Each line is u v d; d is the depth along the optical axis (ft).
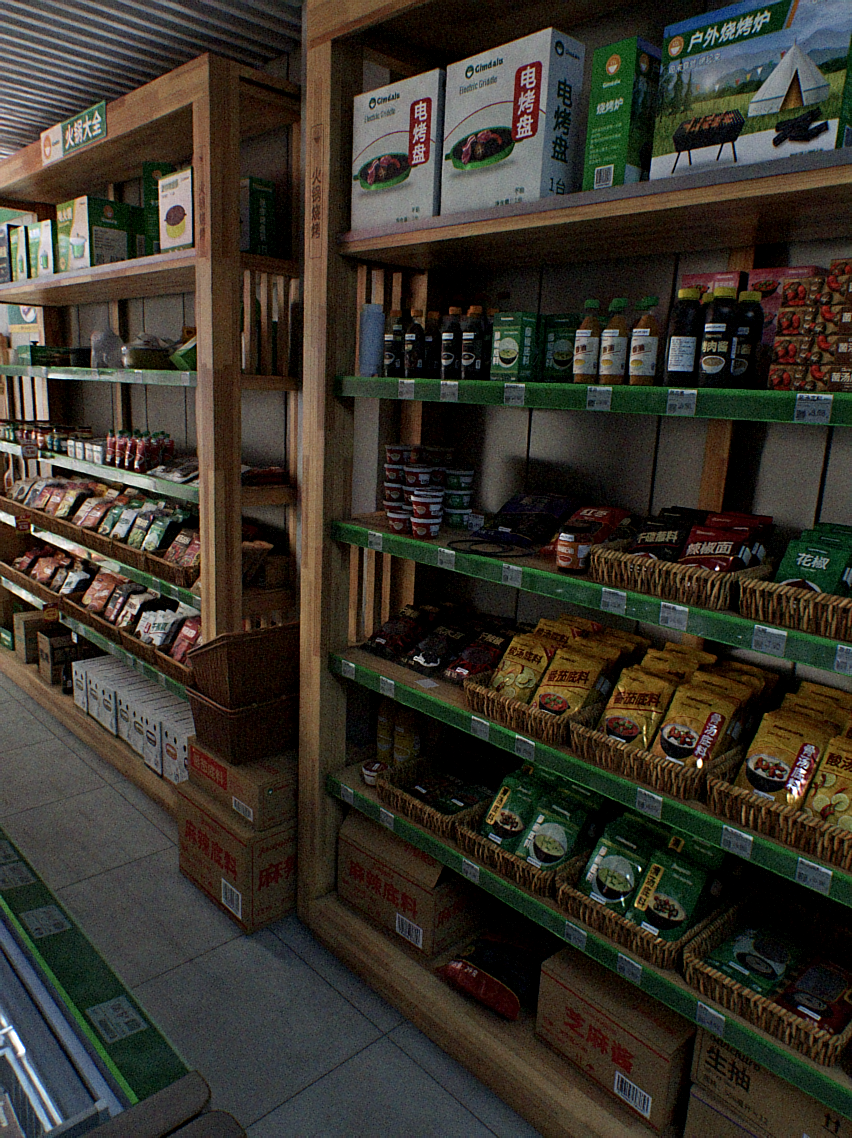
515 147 5.530
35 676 14.042
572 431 7.240
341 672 7.694
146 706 11.138
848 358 4.200
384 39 6.977
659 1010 6.047
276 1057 6.861
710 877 5.800
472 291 7.892
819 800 4.855
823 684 5.910
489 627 7.776
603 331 5.557
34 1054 3.575
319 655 7.748
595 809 6.634
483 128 5.720
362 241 6.745
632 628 7.037
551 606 7.658
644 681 5.947
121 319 13.413
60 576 13.728
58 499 13.378
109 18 8.813
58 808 10.620
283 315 9.122
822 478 5.759
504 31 6.851
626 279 6.667
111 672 12.350
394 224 6.426
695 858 5.948
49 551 15.129
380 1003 7.516
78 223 10.890
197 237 8.433
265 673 8.525
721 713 5.497
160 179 9.199
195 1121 3.175
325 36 6.594
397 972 7.349
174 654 10.662
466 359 6.157
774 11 4.236
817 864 4.584
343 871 8.202
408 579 8.505
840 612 4.363
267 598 9.690
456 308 6.246
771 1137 5.199
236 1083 6.589
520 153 5.505
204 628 9.380
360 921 8.008
